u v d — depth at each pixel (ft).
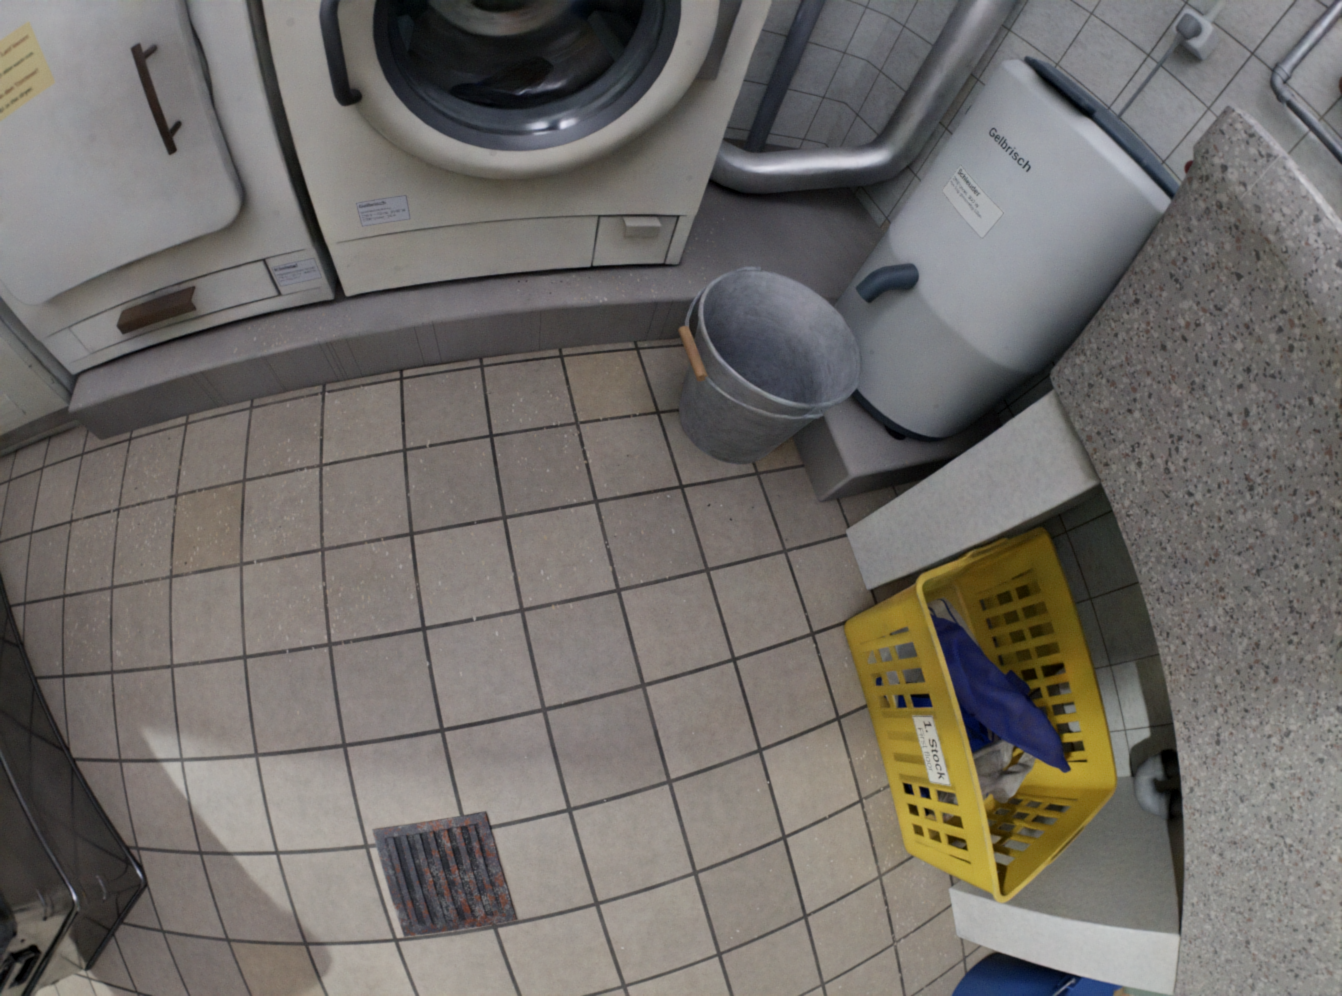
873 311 2.332
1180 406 0.882
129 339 1.870
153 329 1.903
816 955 1.877
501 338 2.738
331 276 2.273
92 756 1.472
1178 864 1.053
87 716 1.547
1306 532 0.489
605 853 1.974
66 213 0.995
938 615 2.627
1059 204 1.277
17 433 1.699
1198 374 0.789
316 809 1.777
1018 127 1.250
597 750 2.163
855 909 2.007
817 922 1.958
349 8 0.974
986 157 1.444
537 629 2.335
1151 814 1.558
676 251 2.756
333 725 1.953
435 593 2.301
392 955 1.564
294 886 1.588
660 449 2.850
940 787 1.877
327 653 2.074
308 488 2.357
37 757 1.134
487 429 2.693
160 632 1.871
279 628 2.059
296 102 1.300
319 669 2.036
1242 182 0.424
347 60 1.153
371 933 1.589
